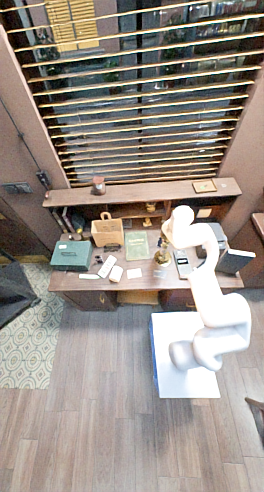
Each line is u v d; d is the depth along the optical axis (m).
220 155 1.039
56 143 0.960
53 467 1.228
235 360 1.456
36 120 0.823
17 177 1.096
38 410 1.402
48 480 1.198
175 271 1.102
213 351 0.525
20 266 1.940
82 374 1.504
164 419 1.306
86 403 1.398
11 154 0.968
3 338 1.723
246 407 1.299
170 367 0.984
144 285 1.072
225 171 1.044
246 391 1.347
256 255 1.335
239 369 1.422
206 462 1.174
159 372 0.977
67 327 1.722
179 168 1.090
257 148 0.925
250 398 1.278
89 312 1.781
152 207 1.143
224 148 0.991
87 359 1.560
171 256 1.162
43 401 1.430
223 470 1.150
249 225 1.403
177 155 1.015
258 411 1.282
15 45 0.671
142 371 1.475
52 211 1.179
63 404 1.408
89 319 1.743
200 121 0.851
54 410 1.393
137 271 1.126
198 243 0.603
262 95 0.735
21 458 1.267
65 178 1.106
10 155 0.973
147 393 1.395
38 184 1.140
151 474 1.169
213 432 1.246
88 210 1.325
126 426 1.305
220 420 1.275
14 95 0.743
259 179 1.090
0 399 1.464
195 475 1.150
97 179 1.032
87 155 1.026
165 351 1.028
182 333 1.070
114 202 1.053
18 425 1.365
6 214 1.371
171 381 0.951
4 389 1.499
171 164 1.048
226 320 0.486
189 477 1.148
